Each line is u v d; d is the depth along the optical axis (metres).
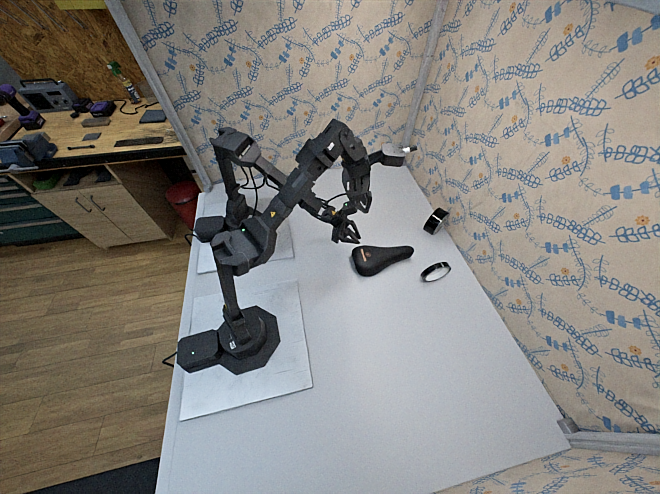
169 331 1.682
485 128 0.808
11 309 1.760
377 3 0.859
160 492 0.618
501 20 0.694
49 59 1.594
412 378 0.767
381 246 1.060
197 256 1.023
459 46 0.859
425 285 0.954
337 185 1.284
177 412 0.713
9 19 1.435
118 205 1.728
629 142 0.482
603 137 0.519
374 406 0.724
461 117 0.906
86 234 1.867
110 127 1.607
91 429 1.372
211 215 1.132
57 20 1.473
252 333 0.747
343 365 0.786
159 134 1.569
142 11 0.756
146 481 1.250
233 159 0.717
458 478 0.637
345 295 0.926
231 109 1.020
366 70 1.015
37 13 1.438
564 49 0.560
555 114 0.600
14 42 1.508
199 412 0.699
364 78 1.037
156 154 1.485
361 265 0.930
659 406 0.507
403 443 0.676
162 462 0.650
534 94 0.640
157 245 2.095
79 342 1.635
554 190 0.631
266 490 0.619
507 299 0.840
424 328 0.858
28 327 1.688
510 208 0.767
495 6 0.705
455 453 0.665
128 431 1.368
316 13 0.844
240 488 0.621
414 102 1.140
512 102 0.702
